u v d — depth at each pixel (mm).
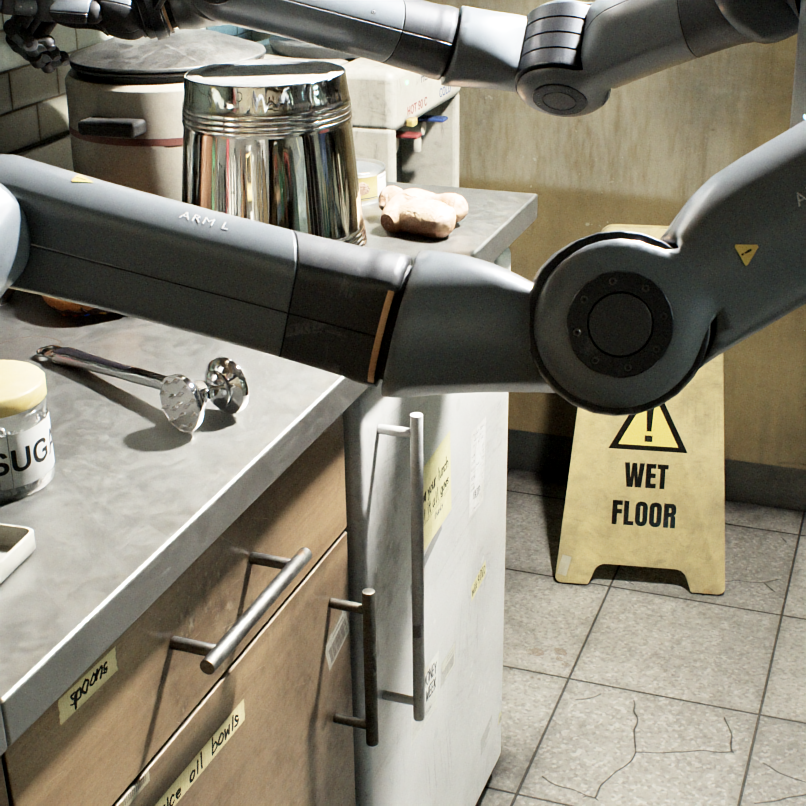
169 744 1000
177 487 969
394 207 1515
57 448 1031
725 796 1938
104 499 954
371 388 1280
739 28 1149
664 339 685
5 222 698
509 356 705
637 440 2419
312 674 1253
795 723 2089
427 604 1528
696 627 2340
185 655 1007
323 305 719
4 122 1633
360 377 734
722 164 2517
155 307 735
